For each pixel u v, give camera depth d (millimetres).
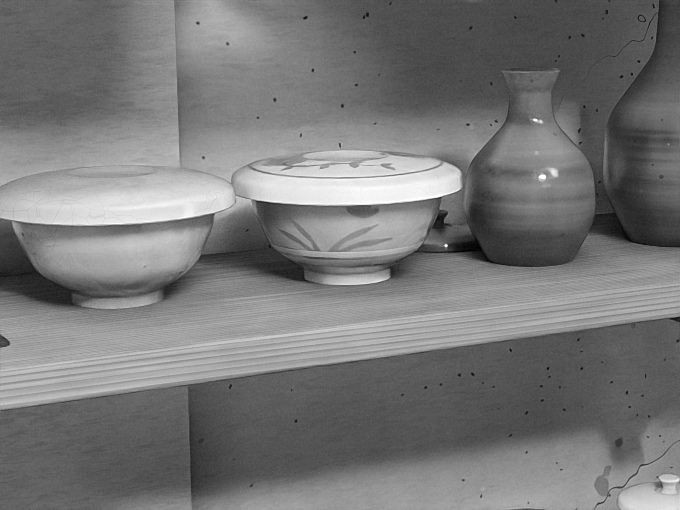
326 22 1184
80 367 861
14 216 941
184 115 1148
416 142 1233
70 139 1098
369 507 1268
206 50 1147
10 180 1085
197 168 1158
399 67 1217
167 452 1168
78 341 898
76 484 1141
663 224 1136
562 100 1285
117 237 938
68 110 1094
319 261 1019
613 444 1364
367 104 1210
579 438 1347
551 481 1342
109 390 870
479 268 1082
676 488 1253
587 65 1290
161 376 882
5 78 1072
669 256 1113
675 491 1242
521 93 1080
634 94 1144
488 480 1314
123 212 923
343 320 938
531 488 1334
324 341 923
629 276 1048
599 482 1363
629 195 1139
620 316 1012
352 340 931
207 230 984
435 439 1285
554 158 1067
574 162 1073
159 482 1169
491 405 1303
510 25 1253
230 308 974
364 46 1201
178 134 1132
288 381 1219
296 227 1007
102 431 1143
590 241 1173
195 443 1193
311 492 1243
